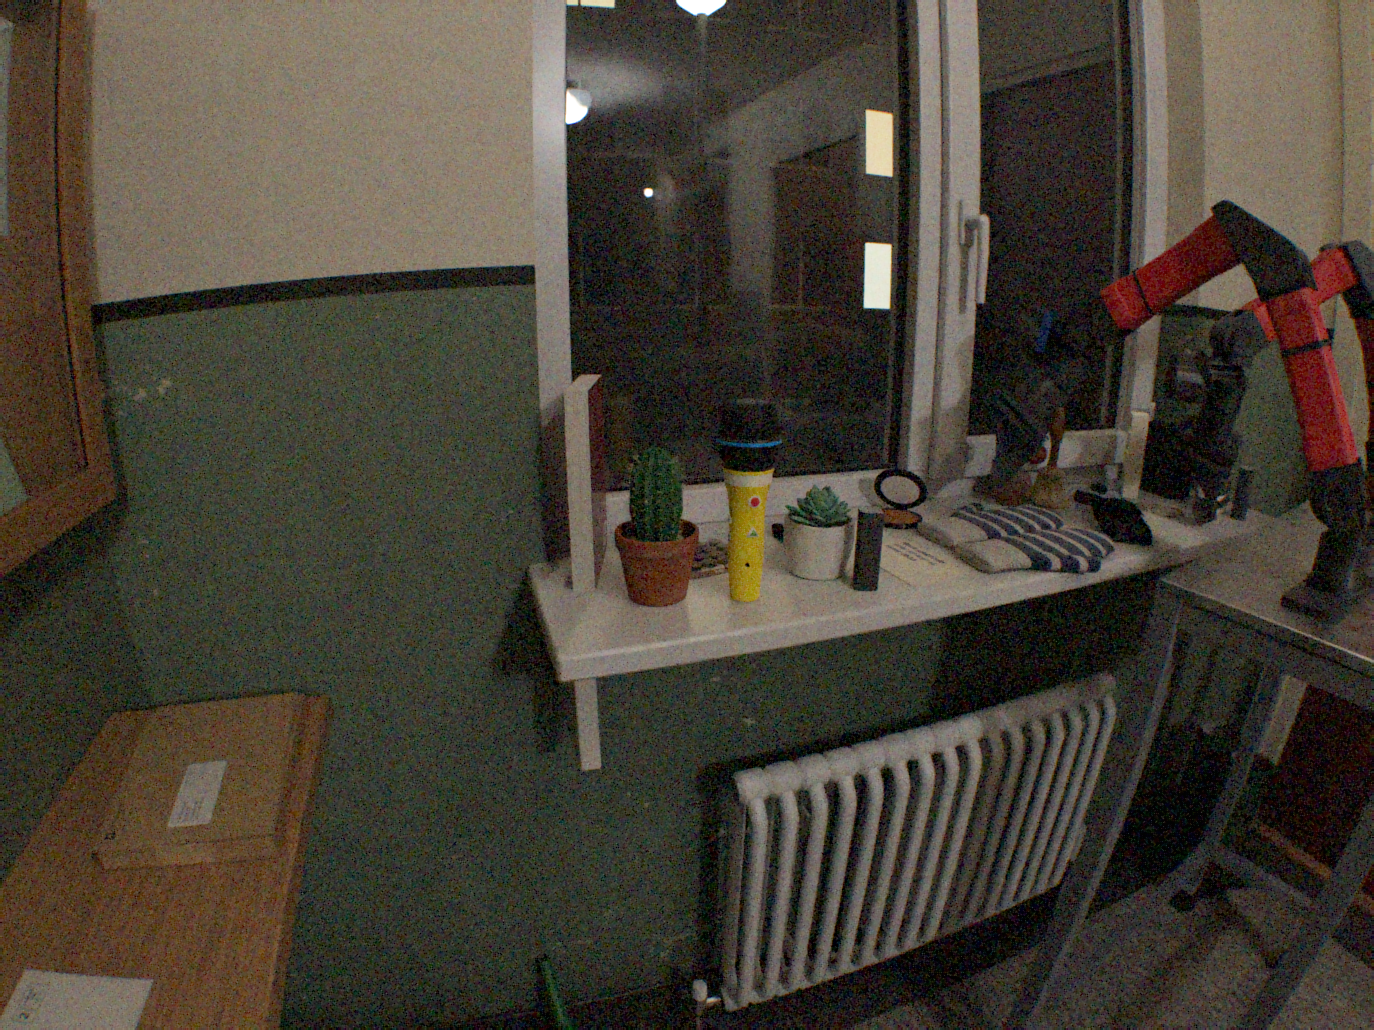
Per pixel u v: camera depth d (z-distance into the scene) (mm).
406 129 676
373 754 868
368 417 754
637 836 1032
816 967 1039
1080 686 1082
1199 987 1056
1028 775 1048
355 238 695
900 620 745
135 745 599
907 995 1182
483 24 663
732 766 1043
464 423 788
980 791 1039
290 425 729
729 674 991
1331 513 573
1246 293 1129
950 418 1054
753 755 1049
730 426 687
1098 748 1102
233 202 642
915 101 926
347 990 969
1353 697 487
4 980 314
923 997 1173
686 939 1137
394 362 746
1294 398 606
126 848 437
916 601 746
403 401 761
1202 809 1343
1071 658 1226
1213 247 644
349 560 791
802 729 1063
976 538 897
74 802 503
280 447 732
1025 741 1124
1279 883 1052
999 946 1269
